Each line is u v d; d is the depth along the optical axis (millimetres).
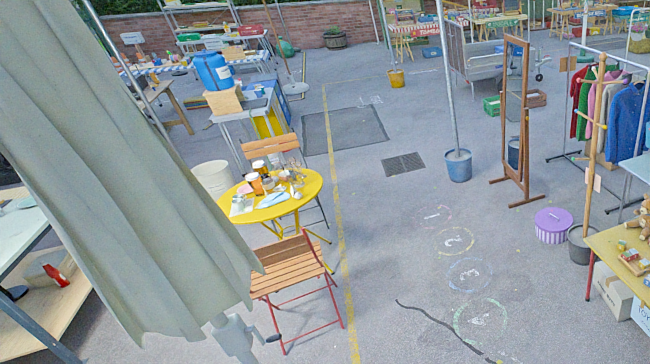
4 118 810
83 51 840
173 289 1062
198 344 2330
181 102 6260
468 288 2668
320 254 2350
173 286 1085
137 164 962
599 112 2241
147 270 1021
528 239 3103
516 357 2206
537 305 2527
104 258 997
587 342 2282
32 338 2122
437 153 4460
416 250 3020
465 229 3229
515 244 3054
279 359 2232
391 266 2872
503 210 3455
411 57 8550
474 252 2984
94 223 940
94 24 7652
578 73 3300
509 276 2757
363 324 2429
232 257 1240
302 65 8153
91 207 904
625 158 3230
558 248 3001
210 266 1151
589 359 2187
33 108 799
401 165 4225
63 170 850
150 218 1006
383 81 7008
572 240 2783
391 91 6492
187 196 1072
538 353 2227
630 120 3074
